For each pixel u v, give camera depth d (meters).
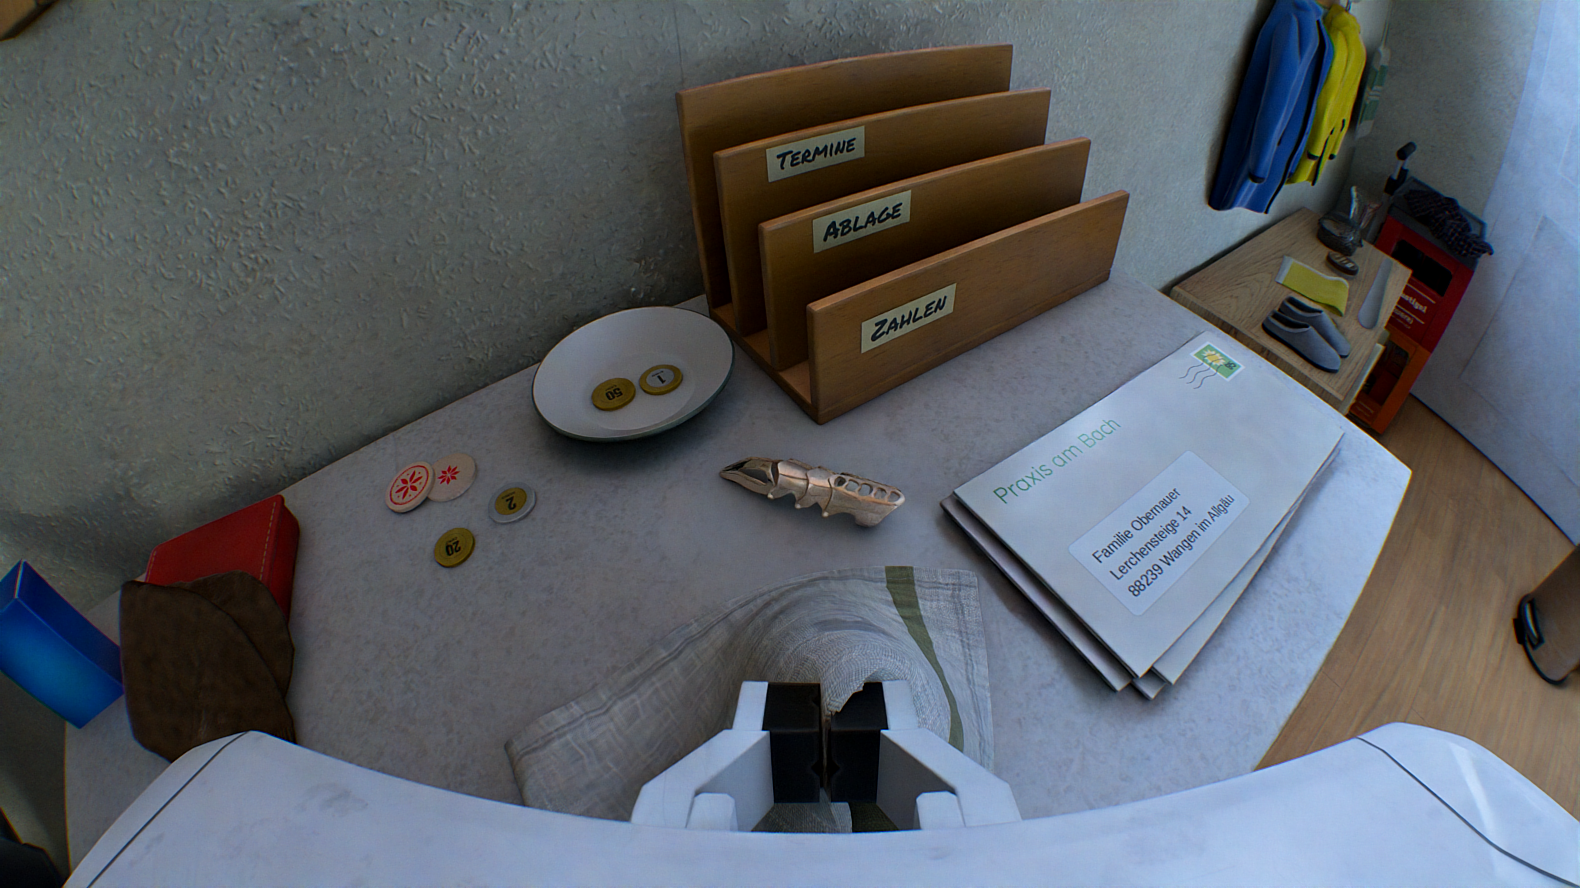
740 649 0.196
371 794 0.058
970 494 0.258
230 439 0.267
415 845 0.052
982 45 0.357
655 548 0.262
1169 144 0.665
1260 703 0.190
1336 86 0.726
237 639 0.188
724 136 0.304
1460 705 0.781
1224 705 0.193
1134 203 0.695
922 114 0.321
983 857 0.056
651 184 0.353
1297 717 0.883
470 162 0.281
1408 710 0.821
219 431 0.260
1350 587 0.219
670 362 0.340
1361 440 0.284
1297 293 0.884
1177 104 0.624
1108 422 0.284
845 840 0.061
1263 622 0.215
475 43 0.244
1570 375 0.892
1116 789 0.177
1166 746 0.186
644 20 0.286
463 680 0.216
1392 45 1.072
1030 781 0.184
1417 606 0.985
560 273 0.353
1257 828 0.051
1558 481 0.996
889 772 0.092
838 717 0.098
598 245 0.357
